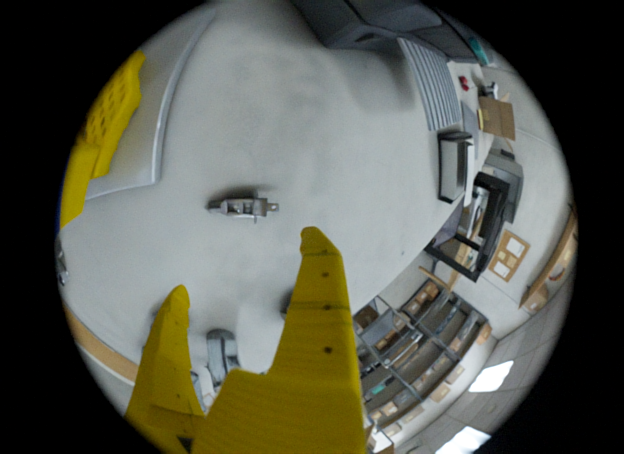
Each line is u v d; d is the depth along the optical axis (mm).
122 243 66
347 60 85
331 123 113
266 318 171
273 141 101
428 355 2432
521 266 988
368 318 1814
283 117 96
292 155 112
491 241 494
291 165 116
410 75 113
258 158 102
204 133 76
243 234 121
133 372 83
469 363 1717
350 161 136
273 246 138
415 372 2297
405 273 2462
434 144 184
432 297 3114
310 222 145
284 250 145
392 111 130
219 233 111
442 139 183
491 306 1759
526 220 775
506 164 706
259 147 99
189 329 128
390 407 1729
